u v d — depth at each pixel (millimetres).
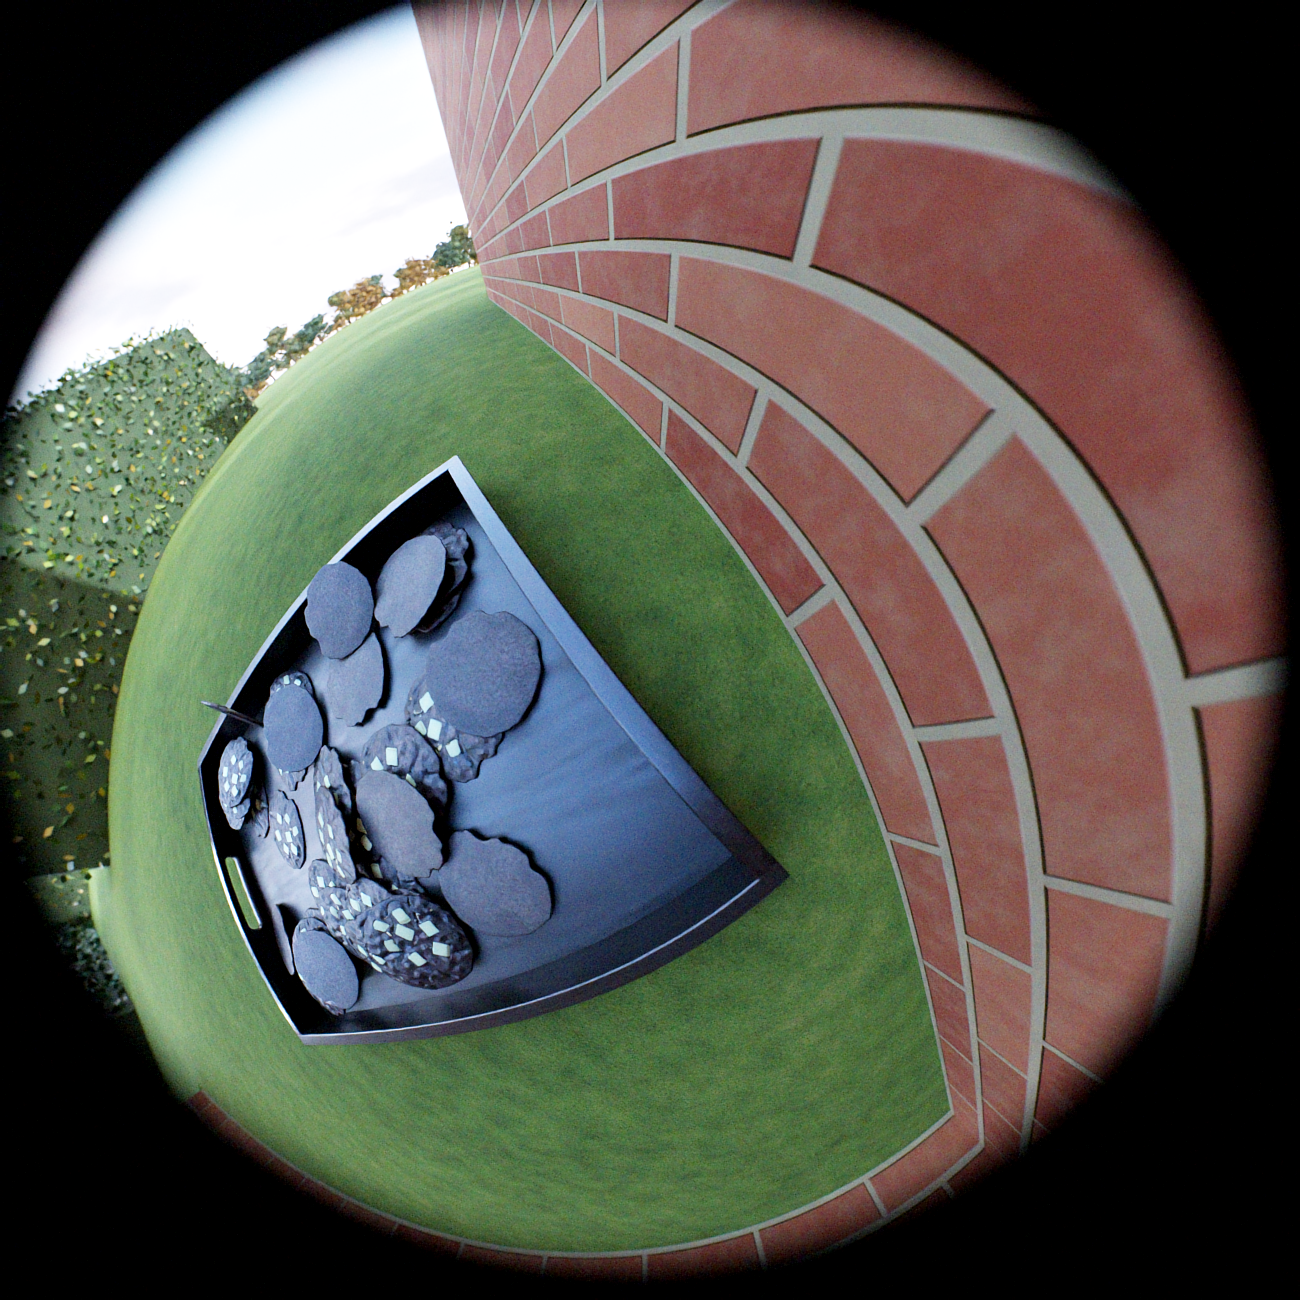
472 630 195
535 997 83
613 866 151
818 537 145
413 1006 76
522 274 306
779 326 86
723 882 129
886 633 121
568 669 195
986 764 67
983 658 67
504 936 122
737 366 126
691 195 51
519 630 199
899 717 124
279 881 104
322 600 179
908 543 91
